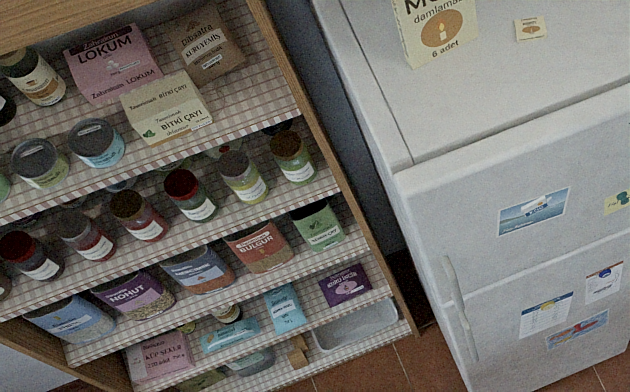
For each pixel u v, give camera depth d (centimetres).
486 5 127.8
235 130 145.0
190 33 146.4
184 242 171.3
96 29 146.8
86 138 139.9
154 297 192.6
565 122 122.2
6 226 172.0
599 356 265.6
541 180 132.3
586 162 133.2
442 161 120.1
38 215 171.0
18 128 144.7
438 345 282.0
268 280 203.4
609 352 266.4
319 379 278.2
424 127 121.5
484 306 175.5
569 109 122.8
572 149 127.1
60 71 148.1
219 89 147.3
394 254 283.5
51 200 141.0
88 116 145.5
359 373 278.9
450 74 124.1
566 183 137.2
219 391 268.4
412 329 272.6
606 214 157.1
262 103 146.5
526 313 192.0
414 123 121.7
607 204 152.8
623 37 126.3
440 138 121.0
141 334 199.1
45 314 188.0
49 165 138.4
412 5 111.9
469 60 124.9
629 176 145.5
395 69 124.3
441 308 167.0
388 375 278.8
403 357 280.7
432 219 128.6
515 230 145.8
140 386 230.5
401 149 120.4
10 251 157.4
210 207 168.8
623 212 160.0
